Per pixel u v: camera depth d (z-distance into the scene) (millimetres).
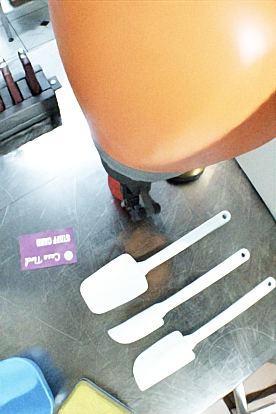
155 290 416
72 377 370
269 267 437
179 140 98
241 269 434
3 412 332
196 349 393
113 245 434
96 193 457
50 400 319
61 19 89
